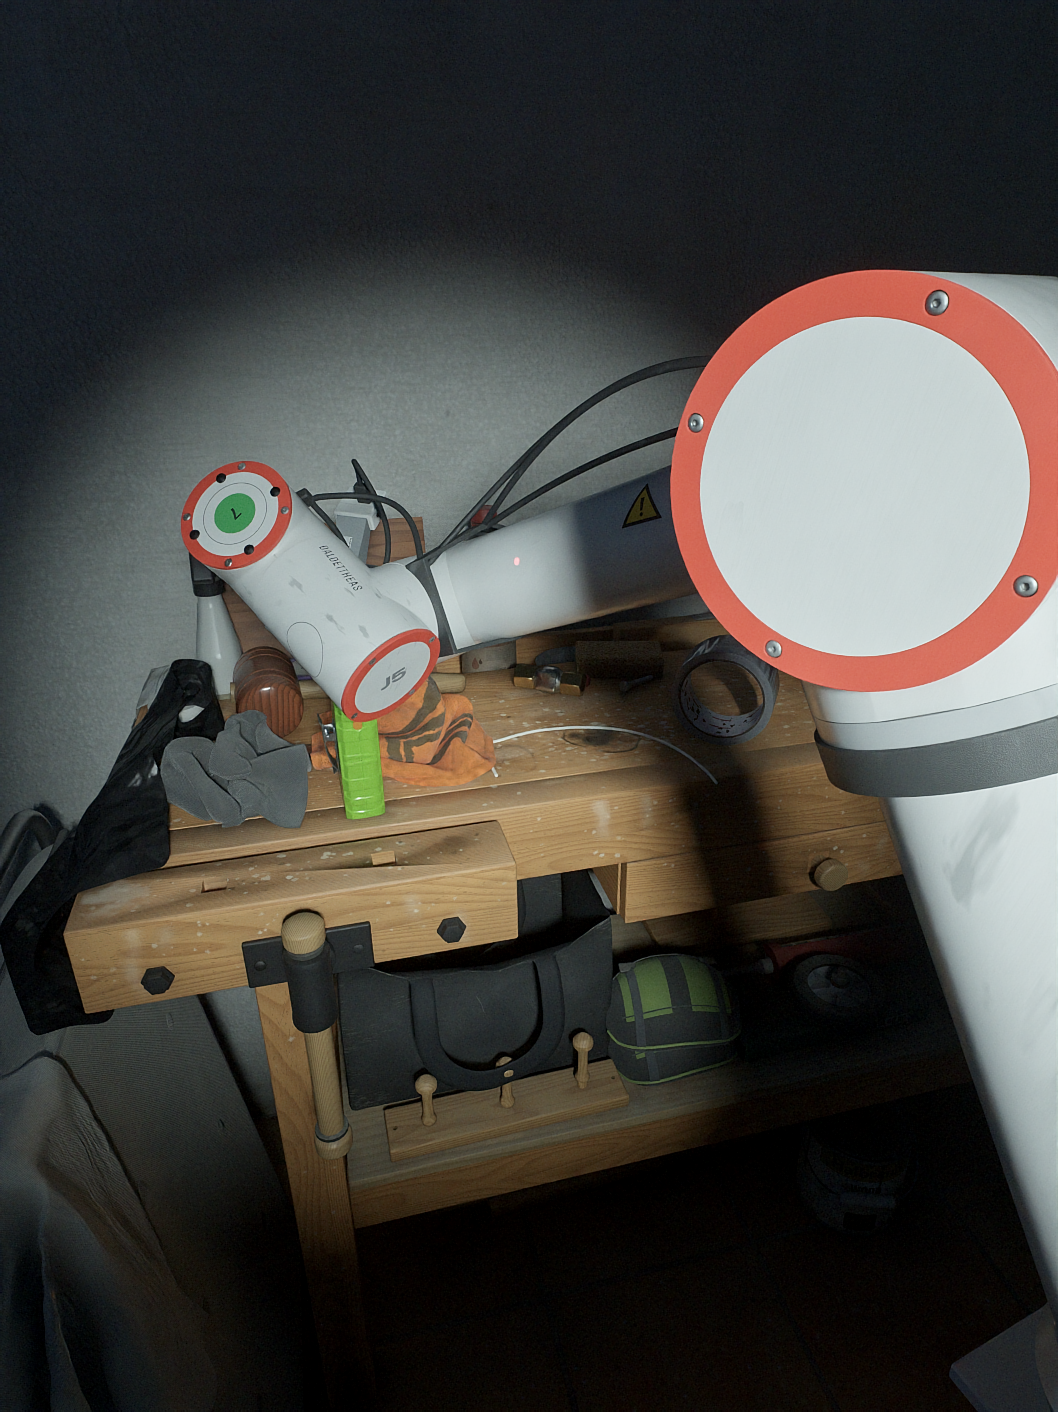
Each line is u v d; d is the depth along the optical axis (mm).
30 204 977
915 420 233
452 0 997
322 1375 1180
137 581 1159
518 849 865
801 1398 1147
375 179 1048
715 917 1387
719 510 279
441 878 748
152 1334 732
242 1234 1066
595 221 1125
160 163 989
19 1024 764
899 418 235
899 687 259
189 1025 1076
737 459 269
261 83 983
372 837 820
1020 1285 1275
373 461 1171
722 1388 1159
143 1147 845
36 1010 762
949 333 221
